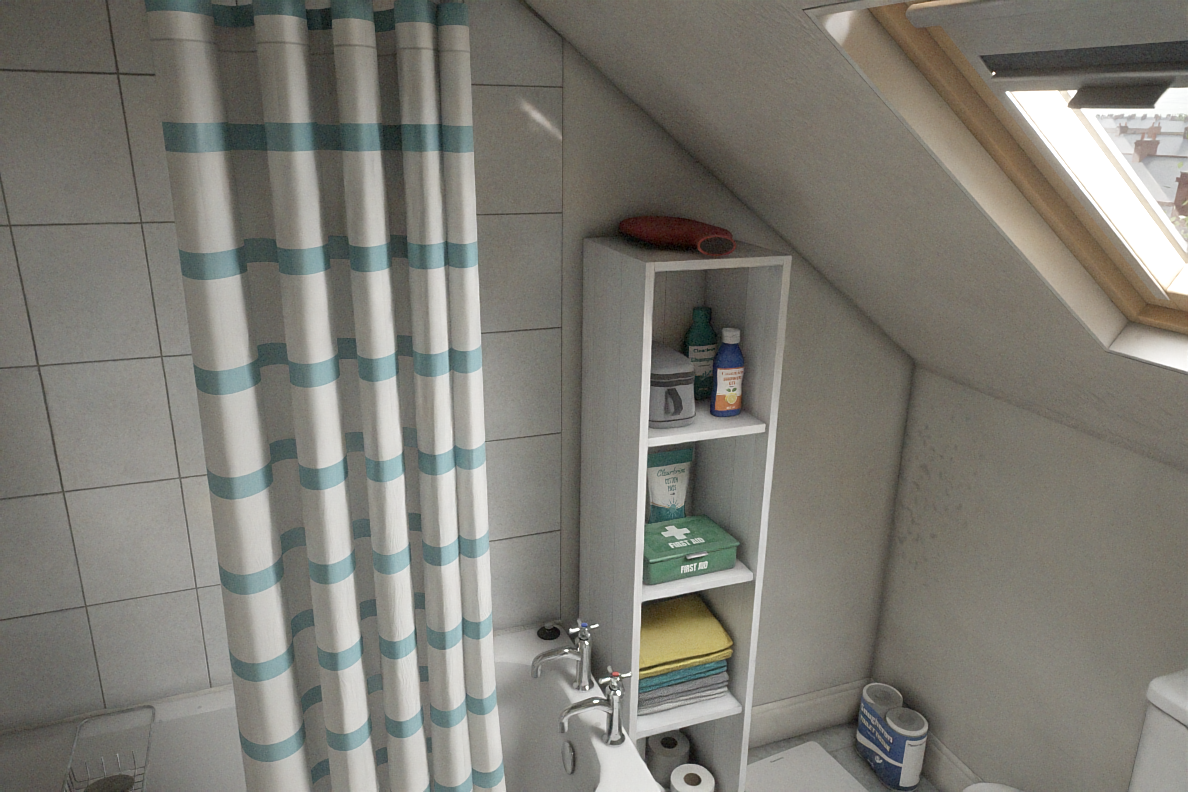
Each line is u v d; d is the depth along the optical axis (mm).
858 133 1233
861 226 1590
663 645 1962
